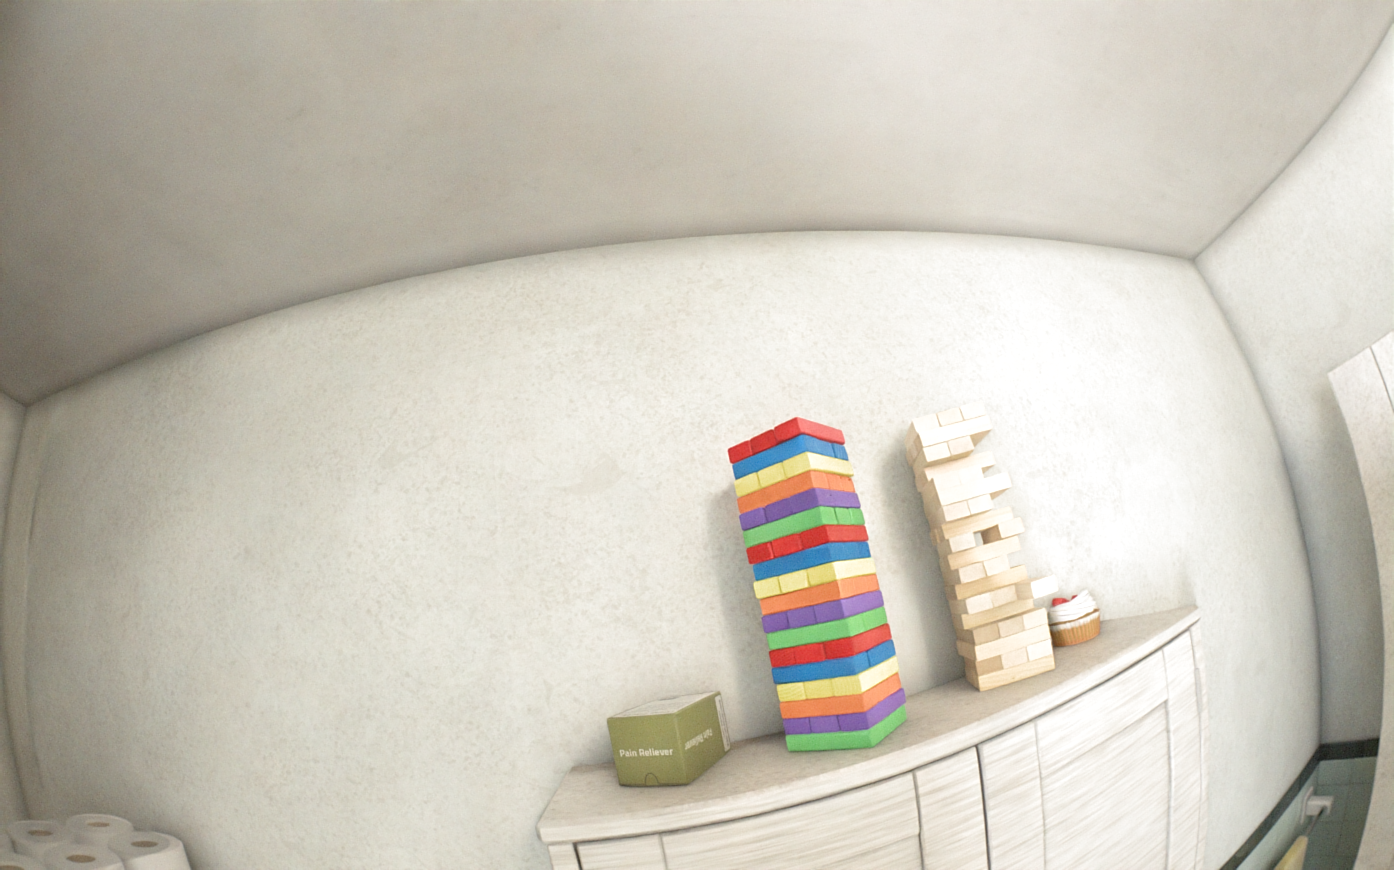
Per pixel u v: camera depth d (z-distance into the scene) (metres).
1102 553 0.542
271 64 0.293
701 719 0.388
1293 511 0.583
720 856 0.282
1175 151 0.493
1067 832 0.284
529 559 0.516
